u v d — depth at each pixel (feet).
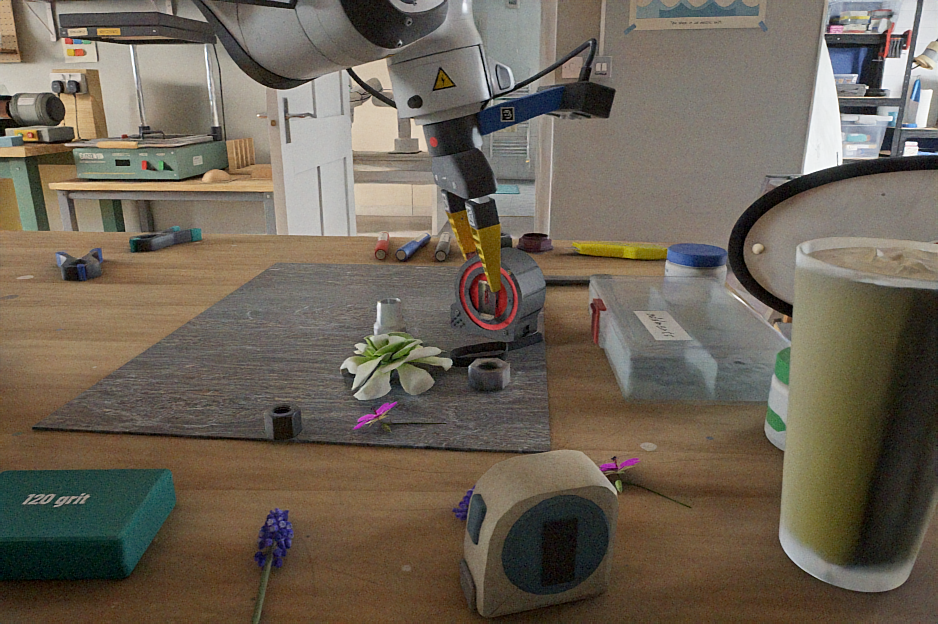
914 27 12.632
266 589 1.076
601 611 1.031
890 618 1.012
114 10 9.812
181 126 10.252
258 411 1.665
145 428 1.578
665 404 1.720
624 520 1.252
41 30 9.993
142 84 10.109
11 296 2.628
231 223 10.657
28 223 8.739
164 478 1.244
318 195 8.708
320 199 8.735
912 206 6.631
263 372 1.897
